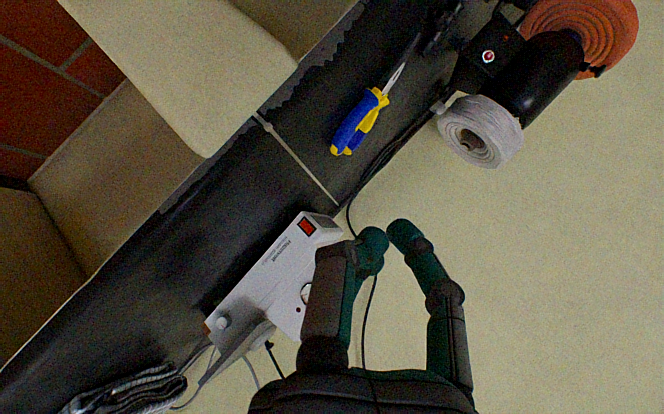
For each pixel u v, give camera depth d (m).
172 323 0.384
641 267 0.512
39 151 0.819
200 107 0.231
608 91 0.580
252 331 0.365
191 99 0.234
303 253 0.392
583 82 0.593
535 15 0.407
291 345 0.608
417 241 0.176
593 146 0.566
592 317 0.512
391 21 0.256
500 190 0.585
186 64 0.242
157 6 0.263
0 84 0.665
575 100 0.590
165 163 0.768
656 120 0.553
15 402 0.248
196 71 0.239
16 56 0.652
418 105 0.504
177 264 0.284
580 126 0.578
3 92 0.678
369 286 0.600
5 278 0.584
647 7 0.597
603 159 0.558
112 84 0.835
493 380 0.524
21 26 0.625
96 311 0.242
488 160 0.403
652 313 0.496
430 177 0.619
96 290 0.235
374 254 0.165
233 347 0.371
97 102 0.839
